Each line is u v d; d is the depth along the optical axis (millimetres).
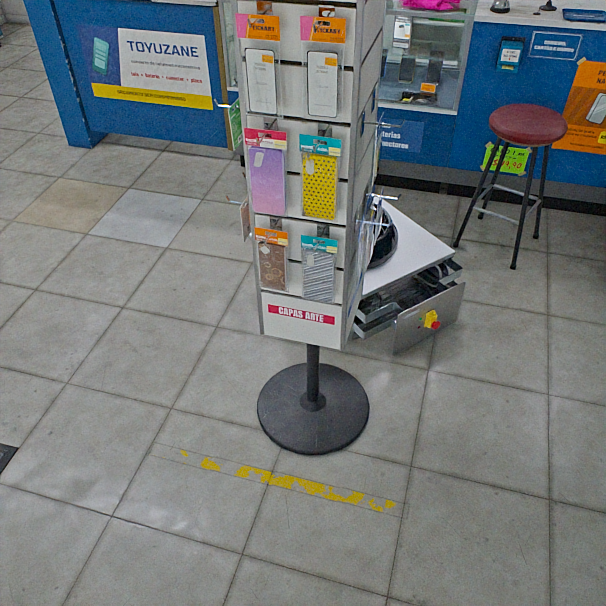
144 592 1752
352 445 2103
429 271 2692
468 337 2471
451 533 1862
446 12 2599
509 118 2478
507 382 2294
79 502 1966
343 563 1802
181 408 2237
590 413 2181
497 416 2180
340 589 1746
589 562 1788
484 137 2930
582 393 2248
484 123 2883
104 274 2818
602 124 2727
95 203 3261
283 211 1416
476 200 2732
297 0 1132
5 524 1916
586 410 2191
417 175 3176
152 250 2945
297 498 1960
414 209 3155
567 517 1893
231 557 1822
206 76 3163
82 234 3054
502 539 1845
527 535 1853
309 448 2072
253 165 1351
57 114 4070
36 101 4229
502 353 2403
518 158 2948
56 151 3694
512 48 2552
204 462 2066
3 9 5426
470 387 2280
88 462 2076
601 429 2130
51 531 1895
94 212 3198
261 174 1362
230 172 3468
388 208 2729
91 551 1845
